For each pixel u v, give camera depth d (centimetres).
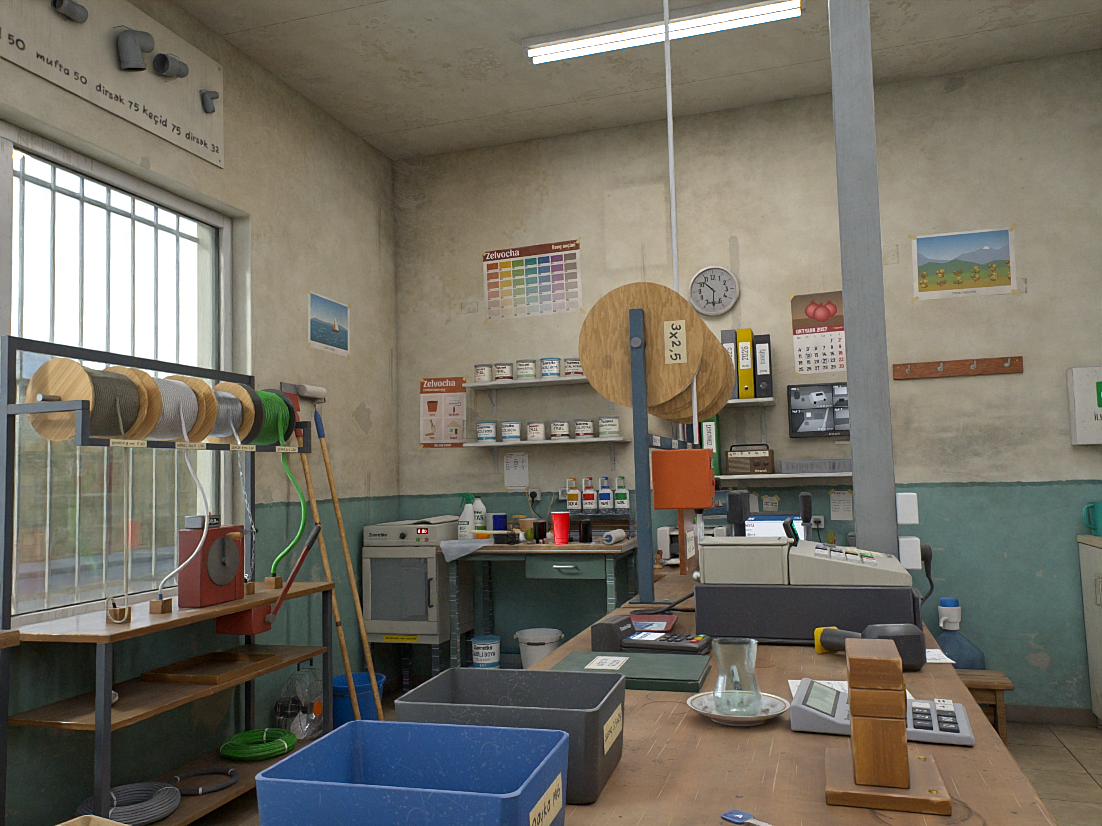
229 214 393.6
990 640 418.5
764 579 146.9
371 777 74.5
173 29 354.7
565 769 68.8
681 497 201.3
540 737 71.0
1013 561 417.5
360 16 369.9
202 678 297.8
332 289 459.6
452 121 478.9
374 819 59.0
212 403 319.0
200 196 368.5
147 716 264.4
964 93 437.3
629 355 204.1
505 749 71.6
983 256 429.8
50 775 282.9
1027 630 414.0
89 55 311.2
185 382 315.7
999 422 423.0
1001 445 422.2
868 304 179.8
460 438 509.6
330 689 358.9
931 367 432.2
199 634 350.8
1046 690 410.2
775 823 72.2
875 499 177.0
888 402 177.4
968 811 73.9
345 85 432.8
